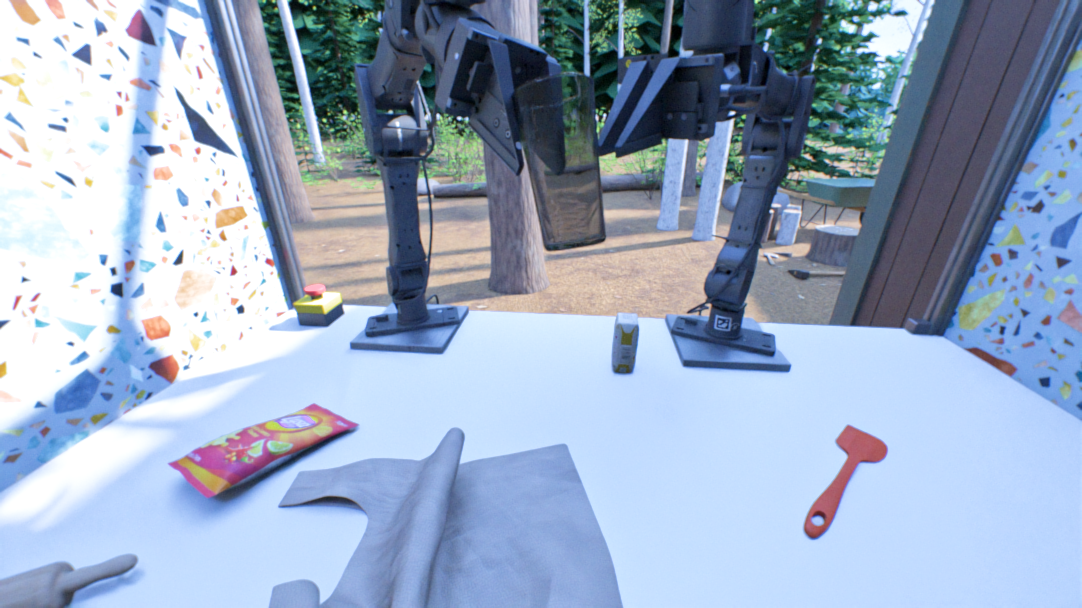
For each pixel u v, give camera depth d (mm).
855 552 416
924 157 1264
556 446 544
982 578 392
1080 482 496
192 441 561
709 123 382
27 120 495
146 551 417
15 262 489
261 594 379
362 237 4780
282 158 5175
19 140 489
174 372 687
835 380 692
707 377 701
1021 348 685
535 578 373
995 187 712
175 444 556
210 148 737
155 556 412
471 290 3271
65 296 538
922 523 446
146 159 630
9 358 488
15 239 489
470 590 377
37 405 515
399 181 668
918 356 763
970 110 1114
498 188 2915
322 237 4781
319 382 688
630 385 679
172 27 662
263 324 876
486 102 348
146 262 636
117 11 584
